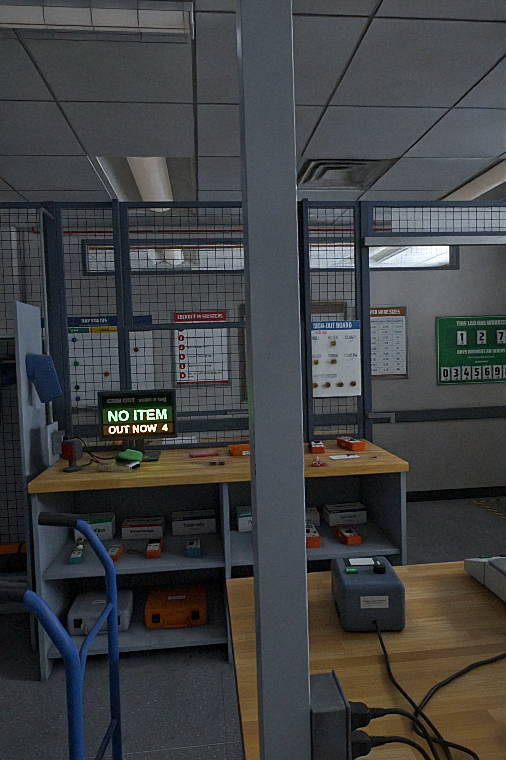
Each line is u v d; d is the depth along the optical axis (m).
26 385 2.542
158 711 2.083
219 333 4.487
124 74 1.978
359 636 1.054
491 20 1.727
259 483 0.587
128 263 2.853
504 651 0.987
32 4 1.531
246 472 2.306
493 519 4.210
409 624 1.093
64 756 1.865
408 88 2.155
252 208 0.571
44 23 1.567
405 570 1.355
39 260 4.310
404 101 2.269
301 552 0.596
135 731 1.977
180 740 1.924
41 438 2.746
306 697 0.606
